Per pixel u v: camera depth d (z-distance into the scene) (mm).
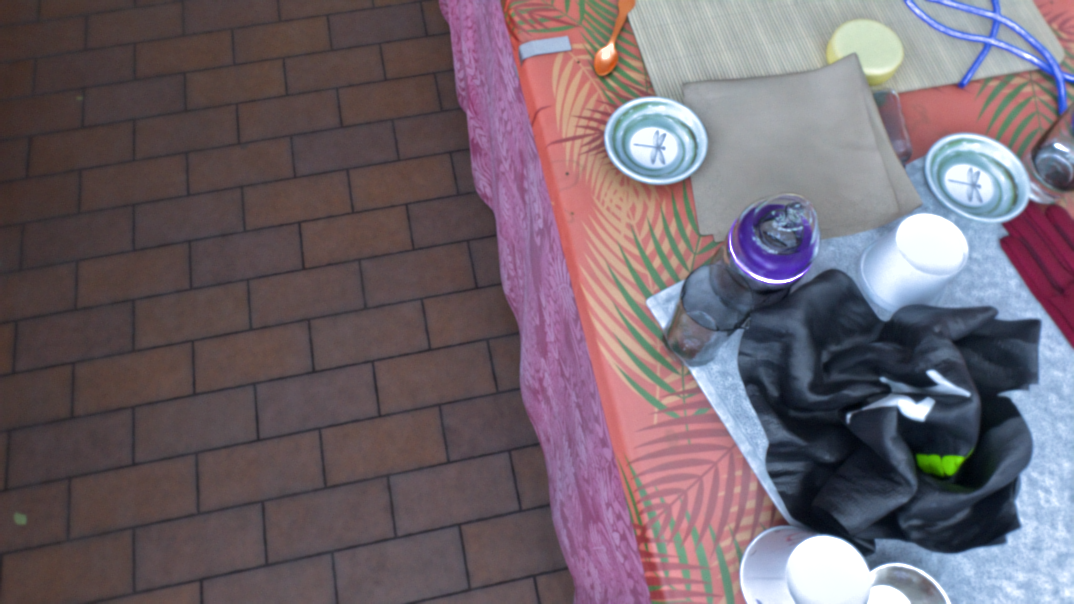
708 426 599
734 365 615
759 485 581
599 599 1009
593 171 693
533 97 731
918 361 525
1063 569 556
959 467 557
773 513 573
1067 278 640
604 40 756
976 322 550
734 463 587
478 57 1291
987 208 670
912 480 510
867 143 678
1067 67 757
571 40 755
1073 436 597
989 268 657
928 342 524
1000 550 560
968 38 752
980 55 745
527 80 742
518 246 1249
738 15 767
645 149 693
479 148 1517
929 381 523
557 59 744
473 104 1422
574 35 757
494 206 1630
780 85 723
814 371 569
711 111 710
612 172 693
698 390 611
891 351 553
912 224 611
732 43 752
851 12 772
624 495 643
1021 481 582
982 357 577
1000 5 782
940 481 525
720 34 756
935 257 598
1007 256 656
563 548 1353
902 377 541
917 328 536
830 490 531
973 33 765
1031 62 746
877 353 560
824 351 609
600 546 882
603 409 630
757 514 572
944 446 530
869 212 664
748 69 739
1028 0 786
